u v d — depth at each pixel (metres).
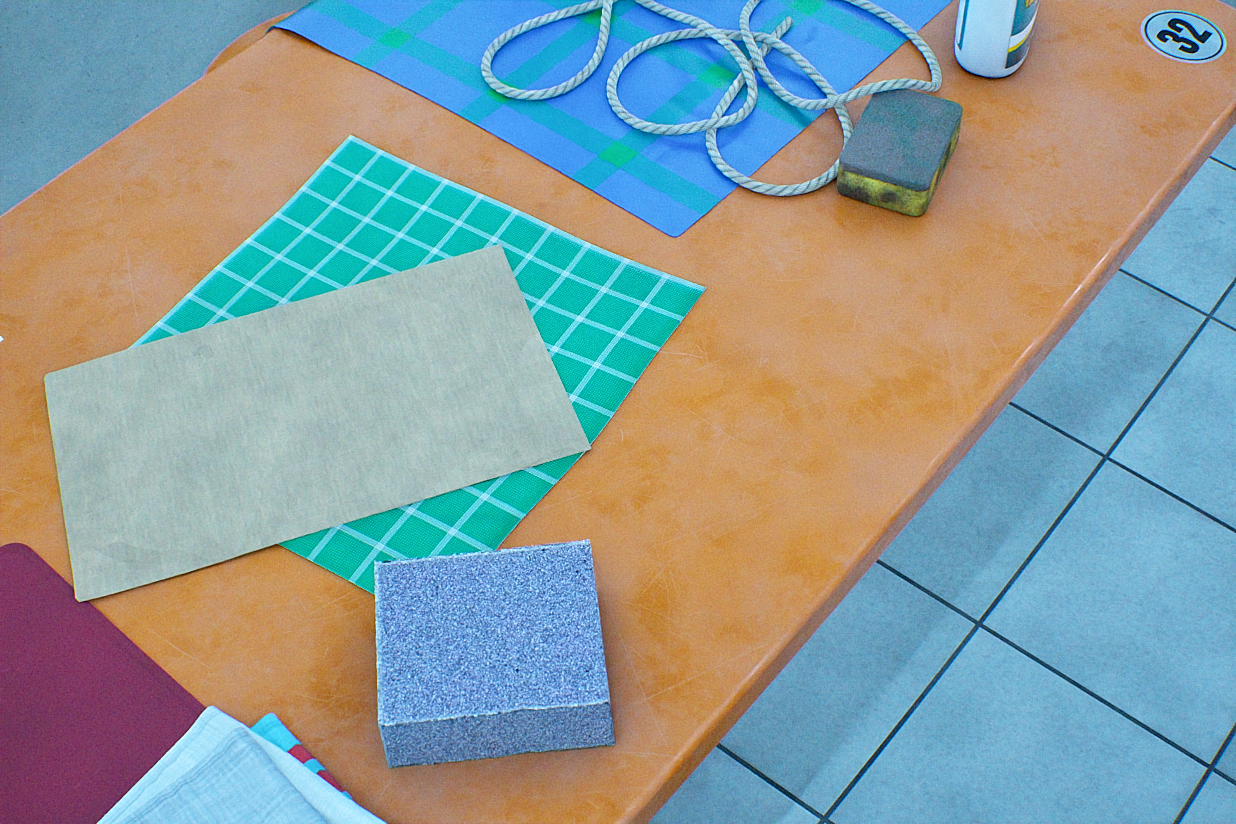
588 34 1.197
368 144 1.119
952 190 1.072
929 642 1.697
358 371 0.976
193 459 0.933
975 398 0.950
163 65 2.215
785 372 0.968
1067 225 1.047
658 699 0.822
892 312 0.999
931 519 1.804
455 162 1.105
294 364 0.982
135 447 0.940
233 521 0.902
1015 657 1.680
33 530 0.904
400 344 0.990
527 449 0.931
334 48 1.195
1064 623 1.706
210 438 0.943
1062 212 1.056
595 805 0.783
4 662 0.843
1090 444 1.868
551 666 0.782
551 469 0.923
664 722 0.813
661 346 0.984
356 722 0.818
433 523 0.899
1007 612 1.718
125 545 0.894
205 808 0.770
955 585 1.744
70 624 0.859
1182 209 2.133
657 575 0.874
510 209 1.069
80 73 2.097
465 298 1.015
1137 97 1.135
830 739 1.624
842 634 1.708
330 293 1.020
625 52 1.181
